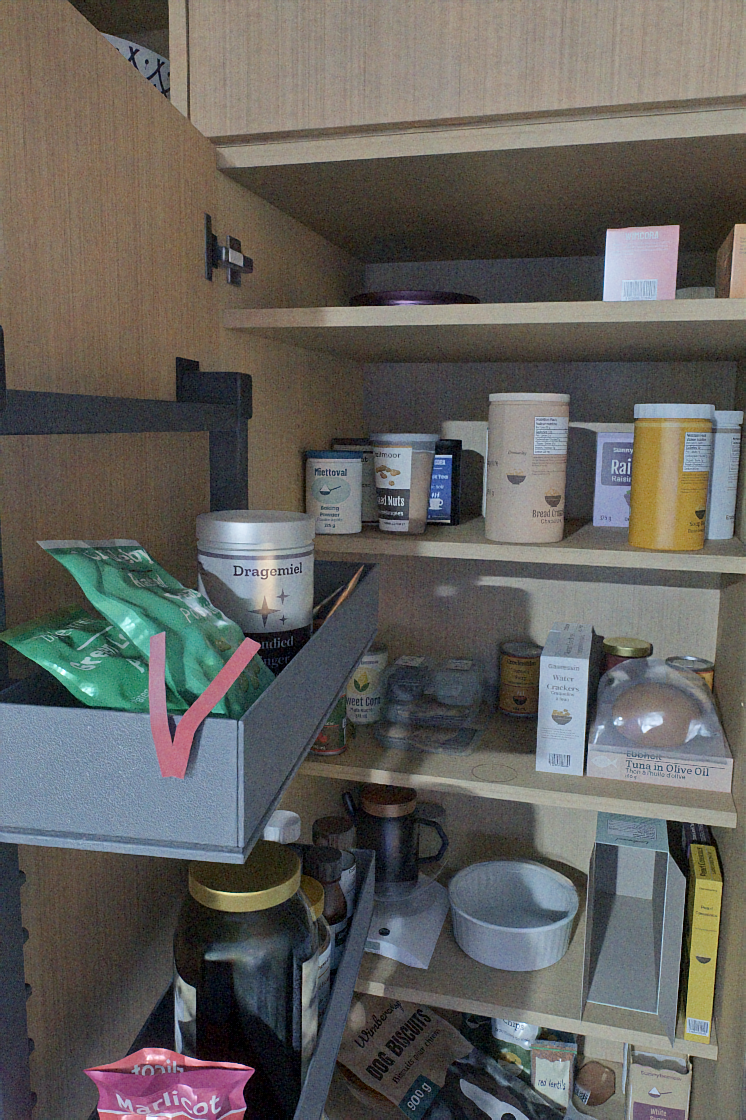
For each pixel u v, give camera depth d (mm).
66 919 611
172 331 770
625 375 1313
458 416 1388
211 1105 479
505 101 778
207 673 426
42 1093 586
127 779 395
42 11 538
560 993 1173
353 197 982
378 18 796
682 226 1102
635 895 1415
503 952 1207
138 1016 747
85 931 641
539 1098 1320
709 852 1120
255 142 865
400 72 798
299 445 1153
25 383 534
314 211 1050
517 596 1405
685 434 1005
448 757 1190
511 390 1361
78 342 599
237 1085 487
